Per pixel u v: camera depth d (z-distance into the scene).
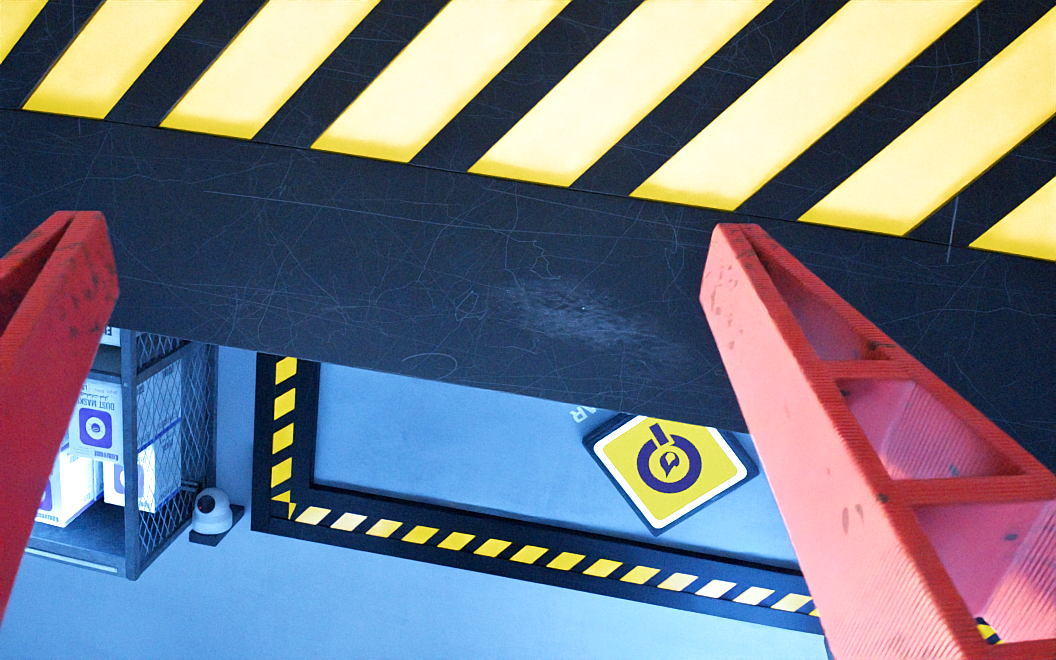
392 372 0.592
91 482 2.401
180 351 2.354
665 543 2.579
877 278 0.536
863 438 0.066
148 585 2.870
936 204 0.526
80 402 2.187
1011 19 0.487
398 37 0.531
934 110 0.512
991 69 0.502
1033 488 0.063
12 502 0.064
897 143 0.520
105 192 0.581
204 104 0.564
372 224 0.565
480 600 2.730
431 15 0.525
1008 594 0.067
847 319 0.079
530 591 2.700
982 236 0.528
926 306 0.537
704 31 0.516
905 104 0.507
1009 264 0.524
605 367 0.573
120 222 0.586
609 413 2.488
